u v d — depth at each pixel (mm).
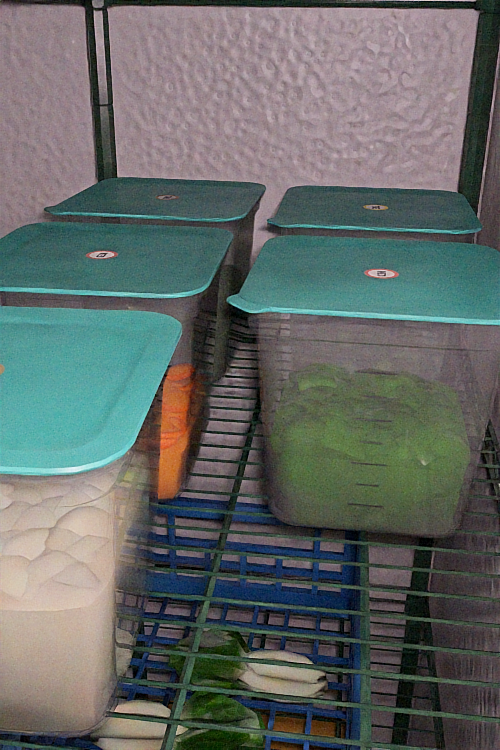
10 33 1007
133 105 1025
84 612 370
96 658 393
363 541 571
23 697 395
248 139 1024
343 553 1049
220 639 958
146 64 1002
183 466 626
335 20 952
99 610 384
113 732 853
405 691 1203
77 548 384
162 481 604
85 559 387
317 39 963
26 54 1016
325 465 554
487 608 815
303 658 948
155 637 1036
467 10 929
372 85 977
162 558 1092
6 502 424
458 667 962
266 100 1001
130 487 459
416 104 980
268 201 1054
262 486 1243
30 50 1013
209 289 818
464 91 966
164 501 1049
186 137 1033
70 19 991
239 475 659
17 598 367
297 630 1051
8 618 368
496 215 903
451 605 1045
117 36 992
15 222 1113
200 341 789
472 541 924
